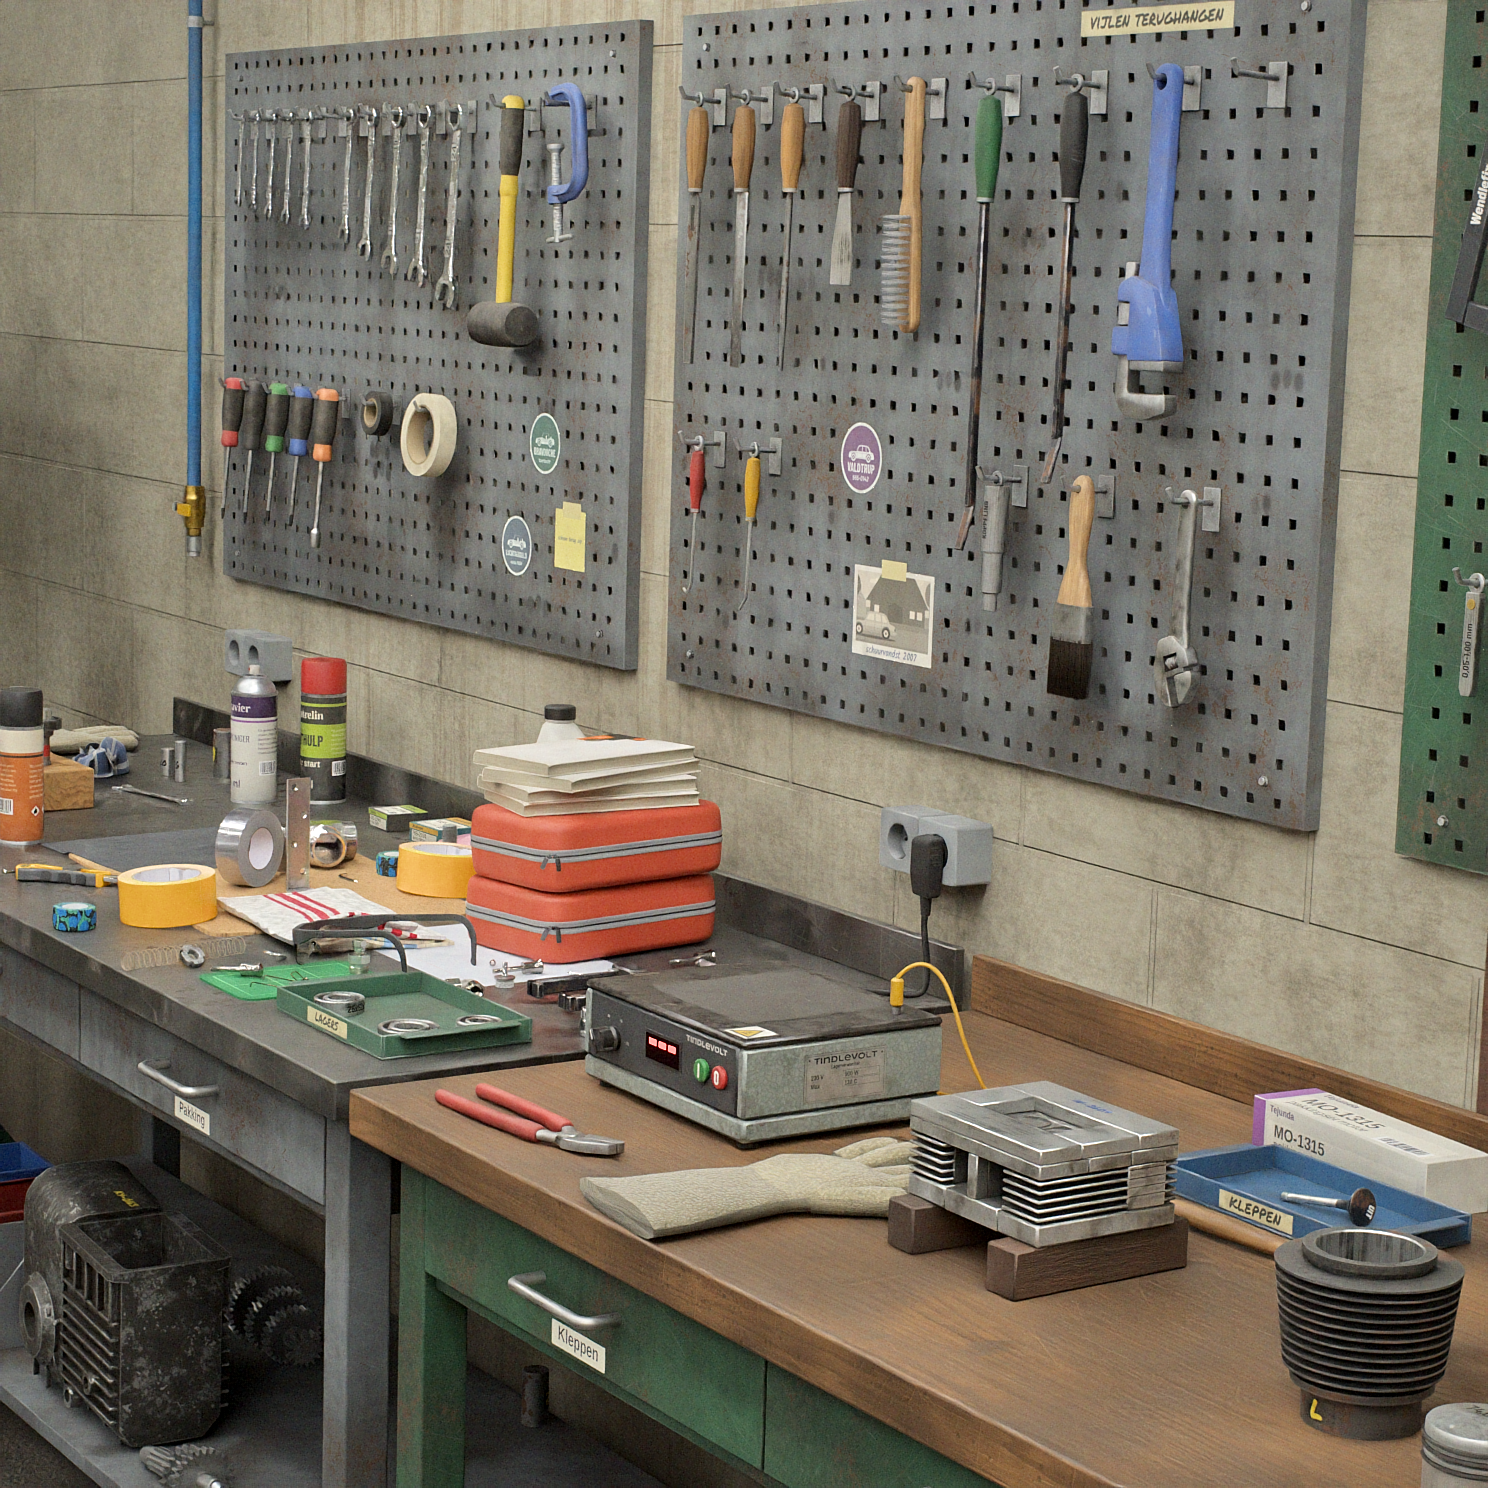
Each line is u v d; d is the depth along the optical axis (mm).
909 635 3556
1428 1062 2955
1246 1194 2716
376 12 4575
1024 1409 2261
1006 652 3413
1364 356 2971
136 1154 5242
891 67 3524
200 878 3765
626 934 3654
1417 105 2898
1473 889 2895
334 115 4625
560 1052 3226
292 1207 5047
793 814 3805
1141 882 3280
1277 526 3053
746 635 3831
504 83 4240
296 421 4716
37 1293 4114
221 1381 4214
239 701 4574
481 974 3558
